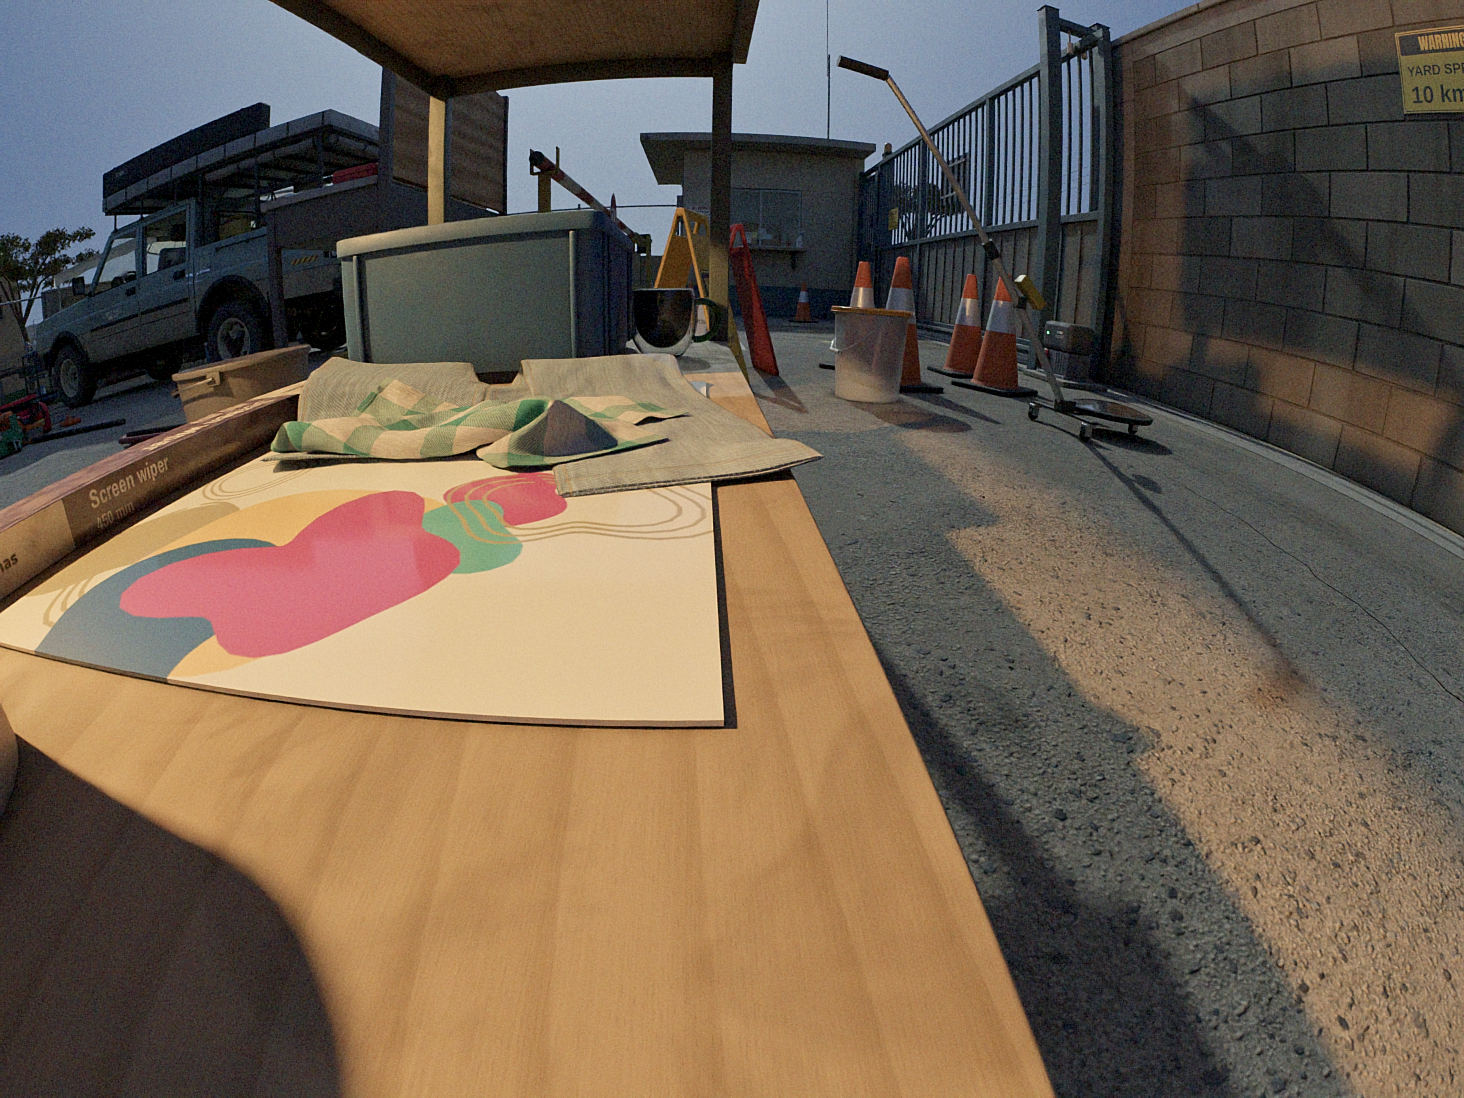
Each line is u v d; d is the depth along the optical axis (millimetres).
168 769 91
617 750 117
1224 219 1954
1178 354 2464
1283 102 1379
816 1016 66
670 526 223
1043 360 1560
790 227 10695
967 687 523
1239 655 541
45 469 1394
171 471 269
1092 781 399
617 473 274
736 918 82
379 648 141
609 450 306
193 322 3946
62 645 118
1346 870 255
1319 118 1227
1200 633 590
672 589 178
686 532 218
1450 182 742
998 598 682
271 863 78
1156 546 839
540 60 824
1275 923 242
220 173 3474
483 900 81
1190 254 2246
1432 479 1083
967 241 4397
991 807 387
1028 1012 239
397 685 128
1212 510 1028
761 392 1983
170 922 60
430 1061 55
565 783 108
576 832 97
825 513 934
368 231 1681
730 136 904
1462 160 656
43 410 2456
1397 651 500
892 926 80
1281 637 567
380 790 100
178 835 77
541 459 293
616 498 251
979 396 2163
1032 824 368
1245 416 2042
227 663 127
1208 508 1039
